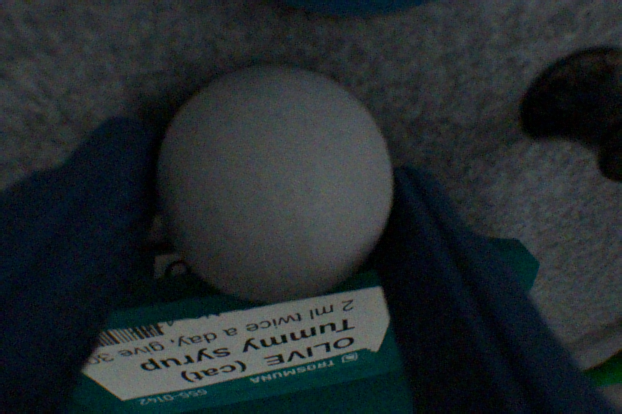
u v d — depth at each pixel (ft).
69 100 0.230
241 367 0.462
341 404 0.566
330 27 0.232
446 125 0.302
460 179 0.350
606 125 0.251
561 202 0.408
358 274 0.263
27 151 0.247
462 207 0.379
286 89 0.166
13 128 0.235
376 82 0.264
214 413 0.554
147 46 0.218
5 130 0.235
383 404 0.567
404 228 0.202
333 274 0.180
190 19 0.213
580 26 0.264
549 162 0.358
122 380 0.434
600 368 0.724
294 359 0.473
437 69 0.266
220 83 0.178
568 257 0.499
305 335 0.435
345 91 0.191
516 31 0.257
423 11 0.236
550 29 0.261
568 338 0.732
